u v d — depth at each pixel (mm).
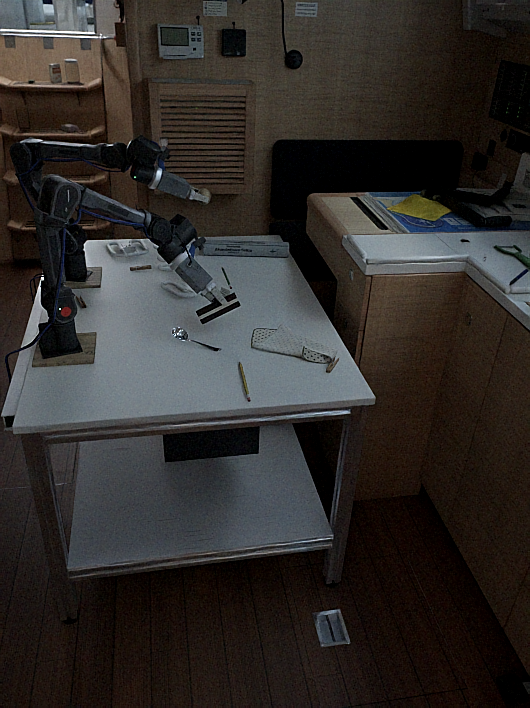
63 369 1516
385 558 1949
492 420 1645
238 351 1626
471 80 2657
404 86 2621
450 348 1861
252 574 1875
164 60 2410
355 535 2026
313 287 2507
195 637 1687
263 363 1579
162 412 1382
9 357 2875
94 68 3728
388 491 2167
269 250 2181
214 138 2581
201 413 1393
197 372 1530
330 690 1575
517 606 1575
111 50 3731
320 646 1679
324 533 1723
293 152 2619
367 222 2067
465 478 1813
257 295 1924
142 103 2471
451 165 2764
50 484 1432
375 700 1558
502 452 1605
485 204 2132
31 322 1720
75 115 3745
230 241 2191
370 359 1845
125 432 1394
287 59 2467
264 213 2814
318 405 1447
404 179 2751
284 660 1640
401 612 1782
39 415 1354
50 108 3715
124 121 3799
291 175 2655
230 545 1672
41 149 1740
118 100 3776
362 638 1705
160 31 2325
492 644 1706
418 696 1571
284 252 2187
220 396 1445
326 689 1577
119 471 1904
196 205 2739
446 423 1916
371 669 1629
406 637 1714
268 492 1853
